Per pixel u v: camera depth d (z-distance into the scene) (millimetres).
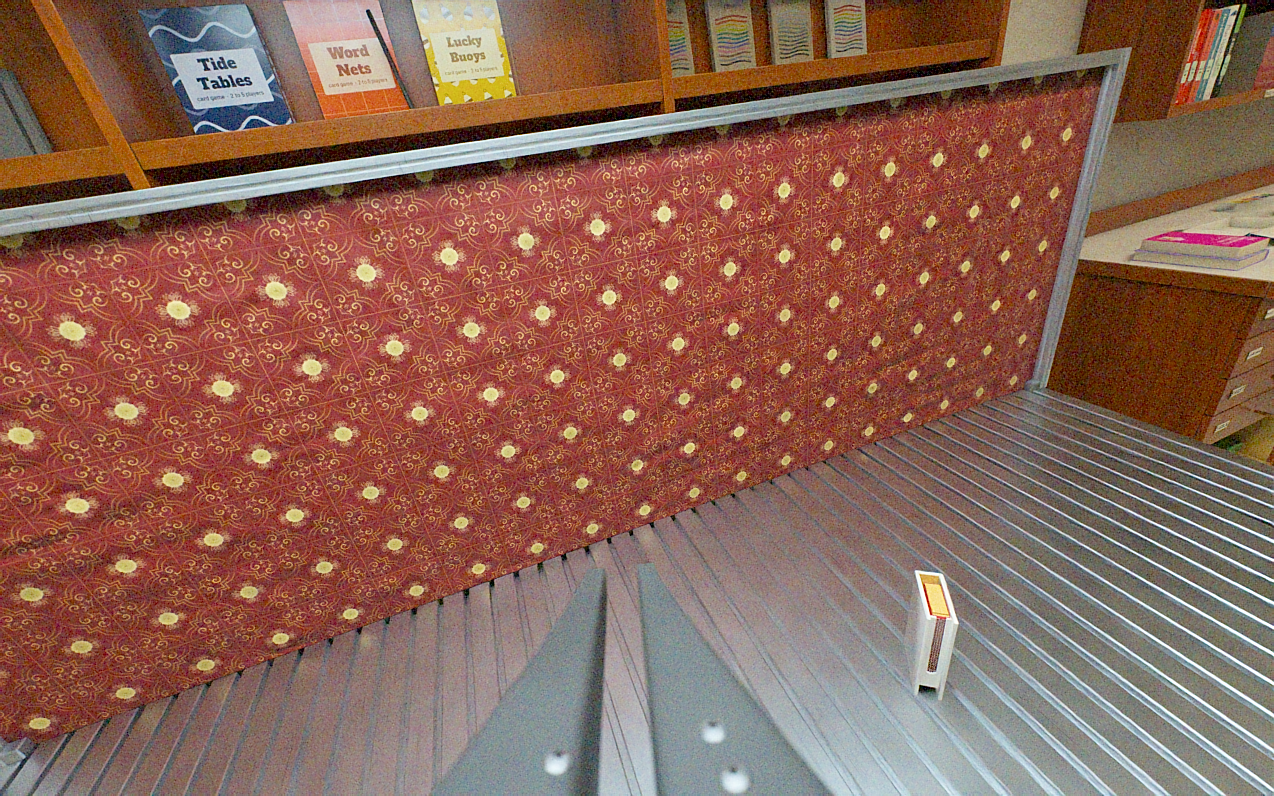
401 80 814
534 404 672
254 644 667
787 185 675
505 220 573
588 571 104
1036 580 621
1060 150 815
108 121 627
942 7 1124
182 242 483
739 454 830
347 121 715
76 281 468
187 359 521
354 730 575
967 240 821
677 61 993
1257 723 456
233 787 537
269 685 646
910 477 828
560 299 629
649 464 775
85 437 516
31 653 578
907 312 836
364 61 813
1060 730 473
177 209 473
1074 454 821
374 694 618
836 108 657
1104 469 784
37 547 539
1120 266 1419
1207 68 1317
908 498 785
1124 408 1515
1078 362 1599
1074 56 730
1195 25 1201
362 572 680
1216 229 1569
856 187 712
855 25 1101
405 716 593
